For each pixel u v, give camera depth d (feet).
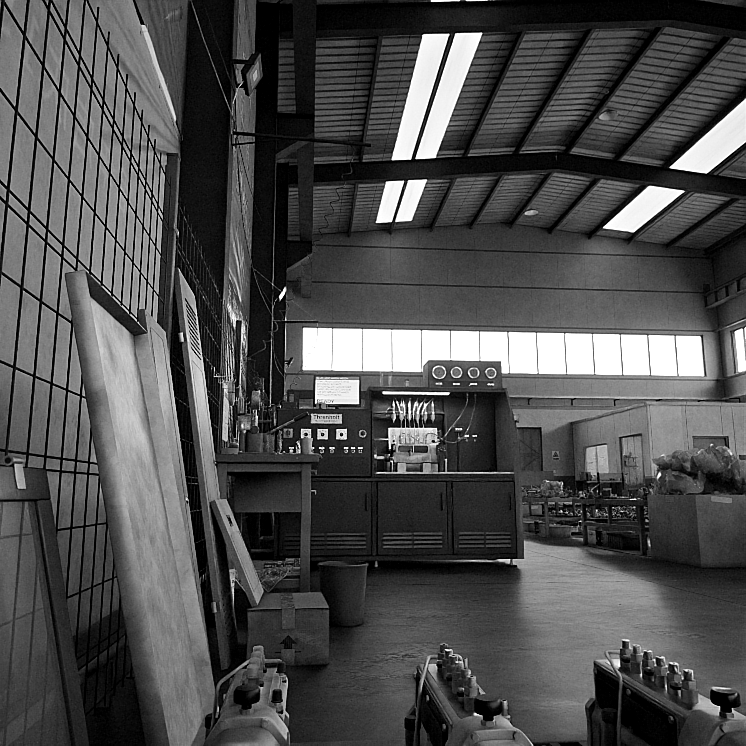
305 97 36.890
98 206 10.469
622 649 3.892
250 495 13.418
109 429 4.760
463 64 48.333
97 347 4.850
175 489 6.619
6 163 7.303
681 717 3.084
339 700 6.810
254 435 12.117
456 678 3.389
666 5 42.562
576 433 74.597
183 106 17.186
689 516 19.445
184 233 16.753
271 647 8.176
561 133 59.643
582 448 72.900
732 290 74.456
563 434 75.490
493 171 61.018
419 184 67.042
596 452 69.676
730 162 60.999
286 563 12.787
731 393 76.959
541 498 32.565
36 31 7.907
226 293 16.744
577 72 50.644
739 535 19.109
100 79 10.263
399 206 70.089
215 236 16.816
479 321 76.822
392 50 45.773
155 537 5.912
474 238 78.508
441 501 19.085
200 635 6.411
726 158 61.036
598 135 59.567
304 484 11.909
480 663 8.284
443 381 21.158
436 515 19.004
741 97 52.041
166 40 14.791
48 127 8.402
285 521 18.579
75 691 4.184
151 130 13.708
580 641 9.505
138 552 5.254
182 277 9.036
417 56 46.705
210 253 16.729
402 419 21.327
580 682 7.441
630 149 61.183
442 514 19.025
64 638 4.187
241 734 2.834
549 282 78.465
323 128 54.649
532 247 79.015
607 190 69.112
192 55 17.595
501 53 47.372
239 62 17.129
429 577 16.828
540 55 48.193
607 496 25.226
